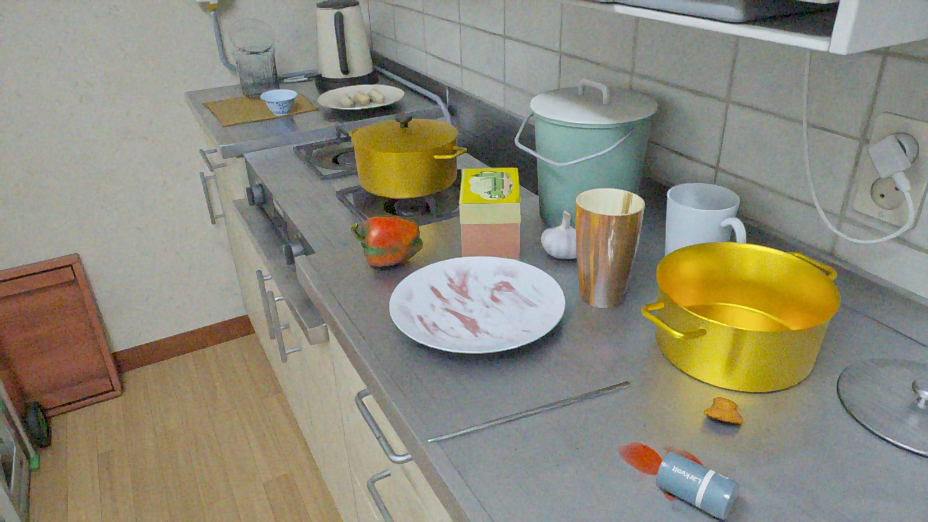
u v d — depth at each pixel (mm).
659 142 1068
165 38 1802
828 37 482
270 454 1798
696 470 561
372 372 738
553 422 665
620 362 745
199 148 1964
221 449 1820
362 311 854
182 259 2079
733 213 854
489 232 942
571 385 714
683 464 567
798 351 666
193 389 2049
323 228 1130
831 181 819
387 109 1657
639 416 668
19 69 1675
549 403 690
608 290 823
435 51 1698
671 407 678
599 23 1120
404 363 757
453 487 591
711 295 833
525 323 804
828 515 557
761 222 929
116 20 1731
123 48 1765
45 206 1832
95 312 1933
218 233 2100
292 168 1386
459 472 612
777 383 684
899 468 598
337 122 1575
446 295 871
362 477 1125
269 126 1565
